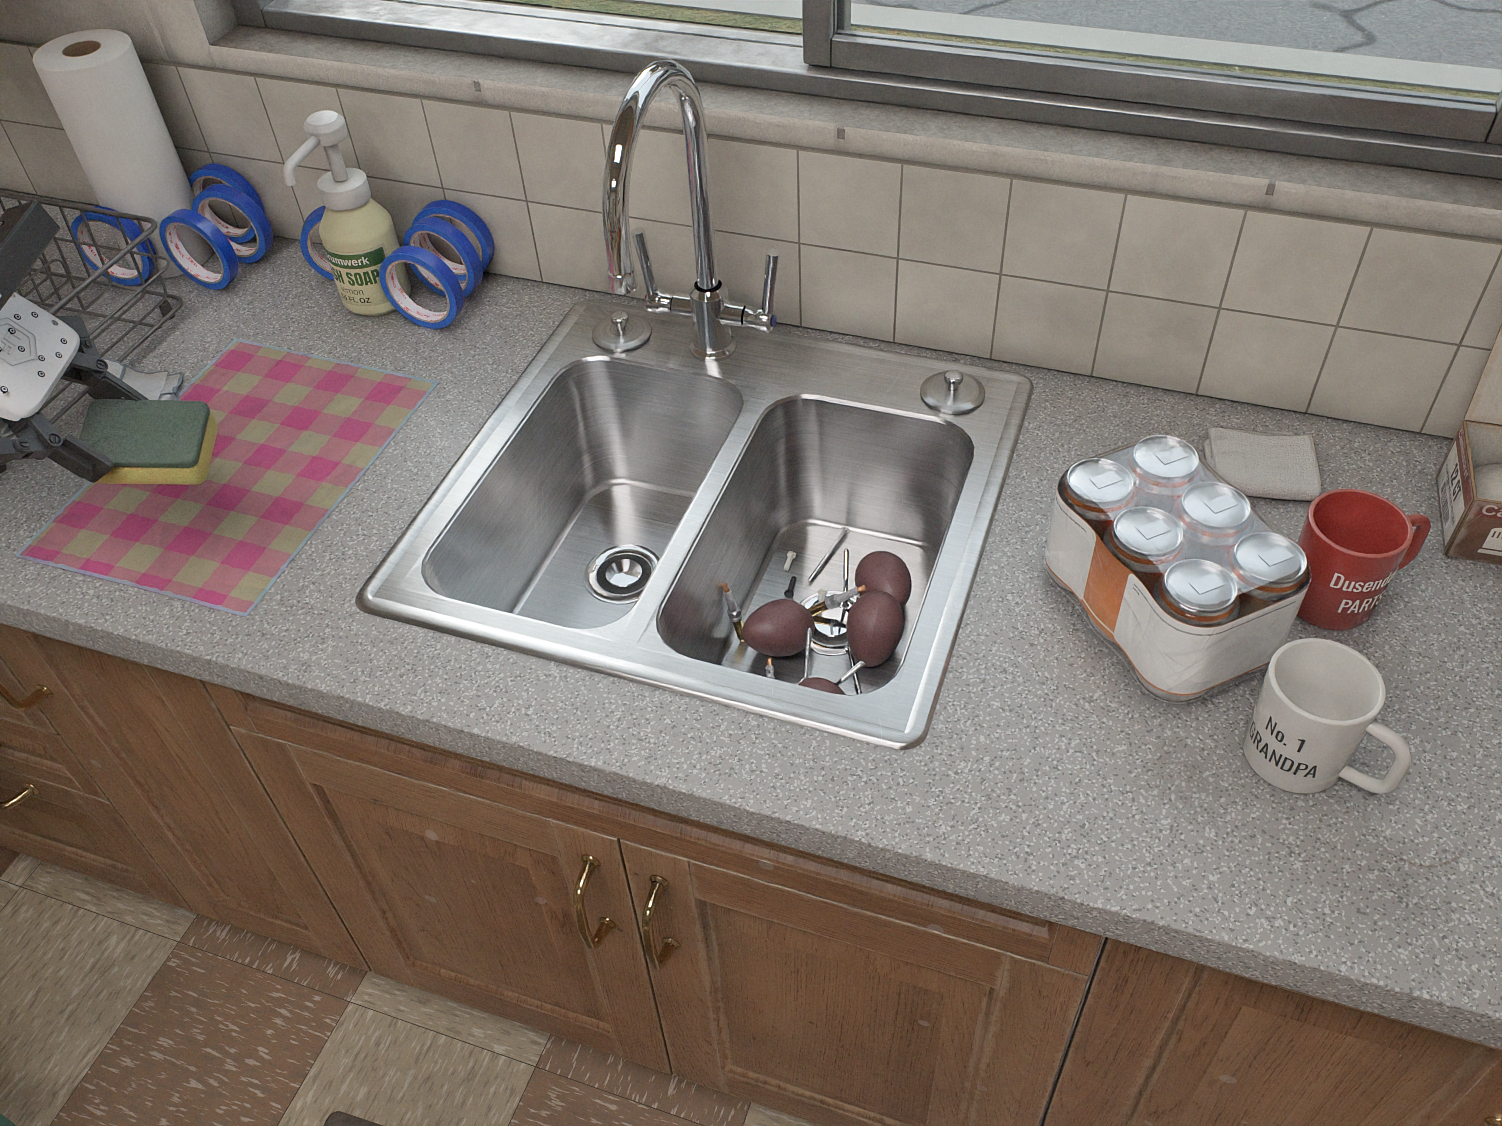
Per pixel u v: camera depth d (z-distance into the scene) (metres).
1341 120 1.140
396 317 1.460
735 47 1.316
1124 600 1.021
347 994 1.850
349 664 1.101
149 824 1.586
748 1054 1.466
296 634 1.127
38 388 0.954
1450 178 1.127
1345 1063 1.032
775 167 1.278
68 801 1.627
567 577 1.396
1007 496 1.212
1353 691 0.958
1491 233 1.096
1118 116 1.193
